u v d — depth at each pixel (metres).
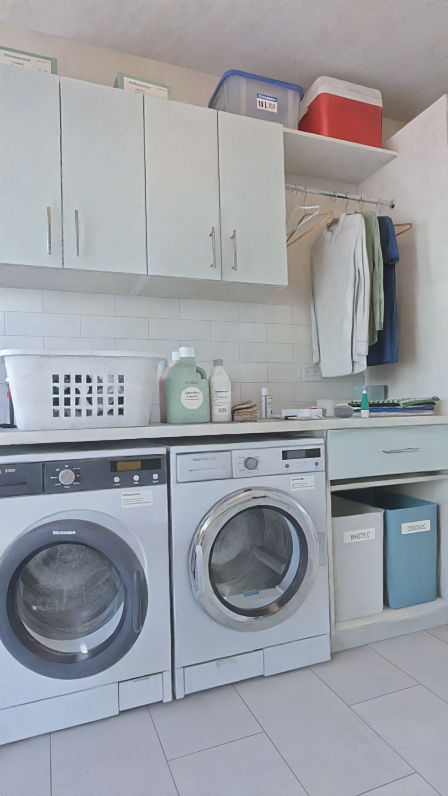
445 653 1.817
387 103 2.580
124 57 2.164
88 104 1.762
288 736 1.382
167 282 1.935
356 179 2.551
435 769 1.242
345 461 1.814
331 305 2.251
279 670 1.685
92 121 1.765
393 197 2.354
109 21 1.989
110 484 1.487
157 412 2.154
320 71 2.320
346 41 2.133
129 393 1.570
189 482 1.589
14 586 1.331
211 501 1.612
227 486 1.635
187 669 1.562
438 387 2.104
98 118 1.774
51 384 1.470
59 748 1.358
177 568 1.560
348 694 1.575
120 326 2.107
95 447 1.620
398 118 2.718
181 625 1.559
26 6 1.905
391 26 2.055
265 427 1.662
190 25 2.021
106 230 1.770
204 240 1.912
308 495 1.751
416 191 2.209
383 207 2.424
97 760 1.307
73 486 1.447
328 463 1.789
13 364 1.443
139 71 2.187
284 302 2.424
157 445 1.636
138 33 2.057
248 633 1.644
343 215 2.155
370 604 1.919
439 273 2.089
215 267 1.880
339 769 1.251
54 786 1.220
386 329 2.124
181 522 1.571
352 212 2.599
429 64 2.292
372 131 2.276
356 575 1.895
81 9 1.926
